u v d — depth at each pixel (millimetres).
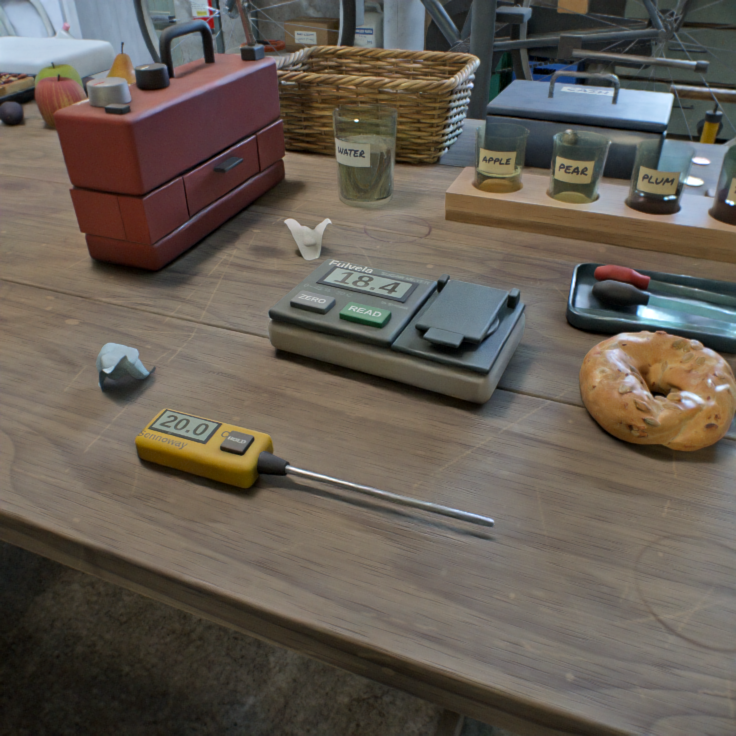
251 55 621
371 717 1003
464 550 317
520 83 810
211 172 582
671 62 1403
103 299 518
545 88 789
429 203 667
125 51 2614
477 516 321
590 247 582
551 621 286
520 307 440
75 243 602
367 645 278
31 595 1184
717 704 254
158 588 319
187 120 534
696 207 583
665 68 2730
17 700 1026
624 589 298
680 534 323
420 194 687
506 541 321
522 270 548
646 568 307
